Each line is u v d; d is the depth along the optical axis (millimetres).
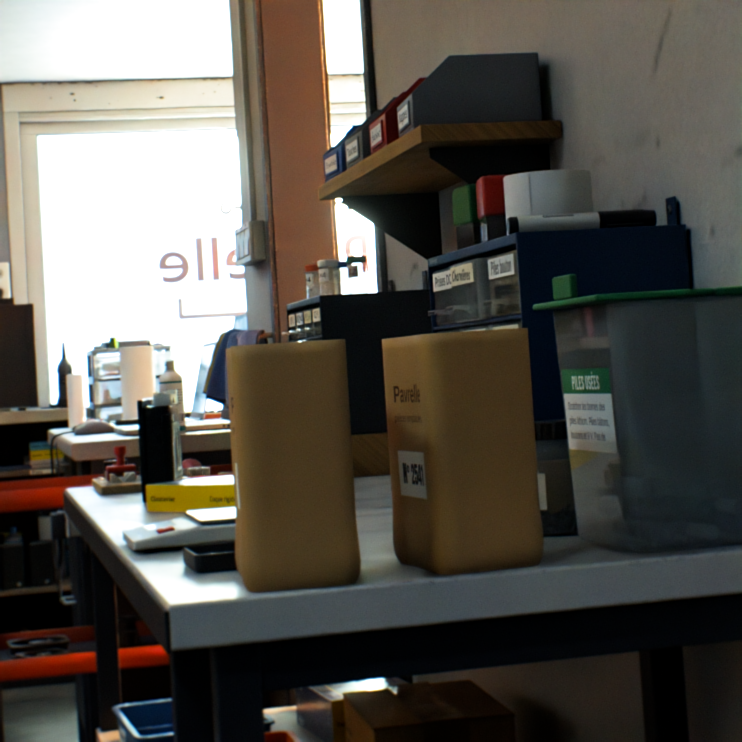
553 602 1254
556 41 1932
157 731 2376
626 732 1821
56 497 3641
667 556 1279
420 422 1284
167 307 7342
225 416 4642
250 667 1221
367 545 1499
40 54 6655
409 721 1972
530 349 1552
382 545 1491
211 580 1316
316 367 1238
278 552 1224
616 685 1844
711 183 1547
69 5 5835
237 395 1233
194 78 7392
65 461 5321
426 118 1924
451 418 1257
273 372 1233
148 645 3898
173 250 7366
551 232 1565
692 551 1298
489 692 2318
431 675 2620
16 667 3597
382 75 2743
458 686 2166
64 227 7269
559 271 1564
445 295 1865
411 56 2560
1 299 6626
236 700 1217
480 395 1266
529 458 1273
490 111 1937
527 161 1960
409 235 2426
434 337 1260
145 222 7348
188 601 1201
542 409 1551
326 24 6442
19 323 6613
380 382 2469
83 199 7295
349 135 2438
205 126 7420
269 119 3807
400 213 2426
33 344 6617
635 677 1788
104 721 2571
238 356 1233
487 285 1876
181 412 4227
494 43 2158
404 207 2428
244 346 1232
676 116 1616
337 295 2464
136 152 7361
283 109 3816
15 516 6941
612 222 1604
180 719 1496
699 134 1567
